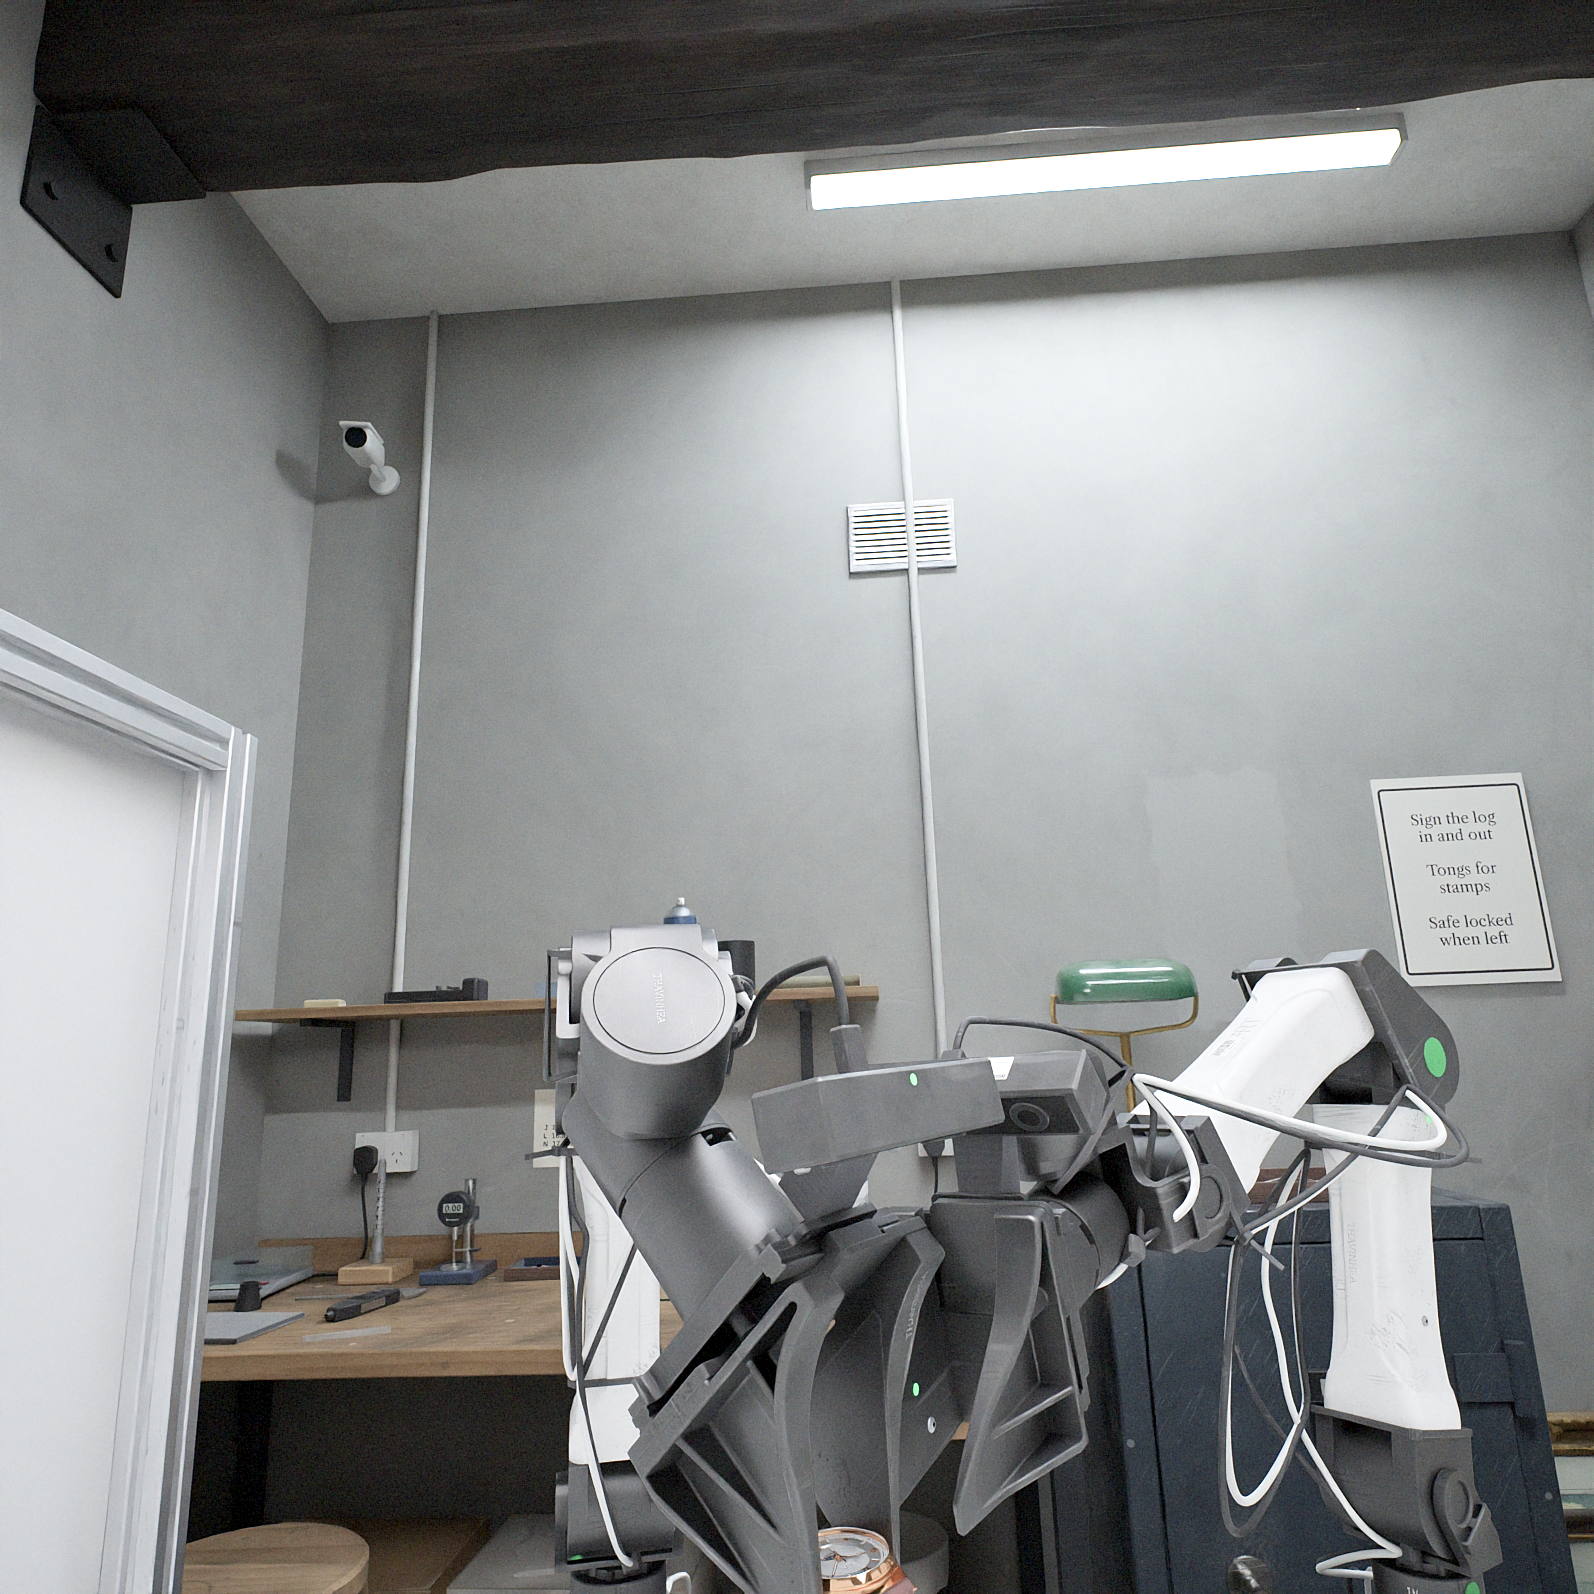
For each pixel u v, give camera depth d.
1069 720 2.324
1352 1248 0.724
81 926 0.806
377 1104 2.229
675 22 1.673
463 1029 2.254
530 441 2.569
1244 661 2.329
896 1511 0.402
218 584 2.169
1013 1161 0.531
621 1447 0.690
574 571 2.482
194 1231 0.856
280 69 1.712
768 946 2.253
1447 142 2.261
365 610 2.494
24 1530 0.727
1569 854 2.190
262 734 2.300
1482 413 2.427
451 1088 2.227
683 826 2.325
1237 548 2.390
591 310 2.643
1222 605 2.361
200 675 2.096
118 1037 0.839
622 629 2.441
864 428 2.519
